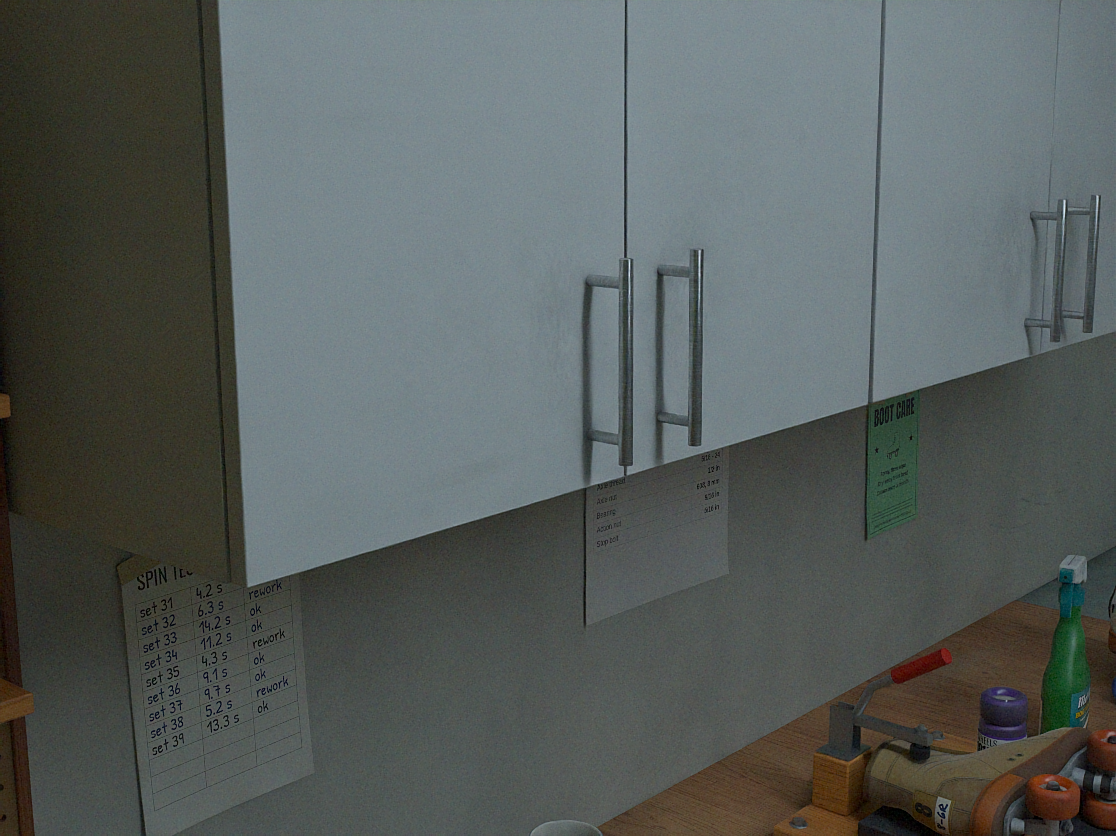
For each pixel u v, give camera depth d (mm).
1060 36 1854
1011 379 2597
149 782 1389
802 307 1511
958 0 1660
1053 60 1848
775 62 1423
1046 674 2060
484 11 1140
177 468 1075
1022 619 2617
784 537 2133
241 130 994
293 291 1042
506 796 1765
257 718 1473
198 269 1023
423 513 1161
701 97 1348
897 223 1626
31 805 1274
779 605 2146
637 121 1287
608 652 1872
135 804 1385
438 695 1660
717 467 1986
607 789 1906
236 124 990
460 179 1144
